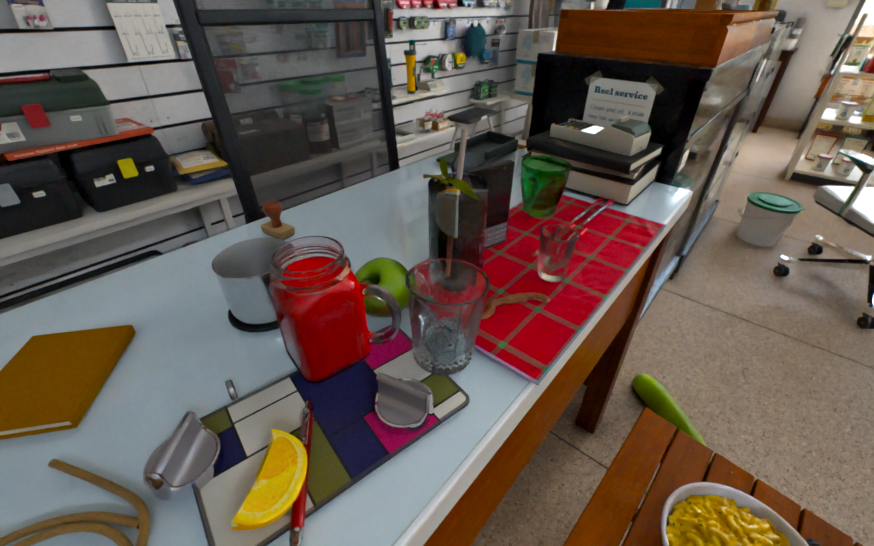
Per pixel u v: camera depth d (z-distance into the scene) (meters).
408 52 2.085
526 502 1.047
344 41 0.961
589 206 0.783
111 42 1.339
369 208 0.778
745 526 0.515
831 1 3.651
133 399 0.404
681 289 1.837
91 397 0.392
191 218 1.737
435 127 2.402
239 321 0.481
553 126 0.878
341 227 0.712
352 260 0.623
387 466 0.350
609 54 0.932
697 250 2.130
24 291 1.401
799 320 1.668
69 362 0.418
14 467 0.344
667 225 0.753
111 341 0.444
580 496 1.062
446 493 0.333
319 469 0.338
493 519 1.012
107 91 1.376
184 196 1.392
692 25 0.813
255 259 0.520
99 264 1.541
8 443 0.362
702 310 1.713
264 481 0.294
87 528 0.295
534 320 0.502
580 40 0.959
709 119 1.036
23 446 0.360
